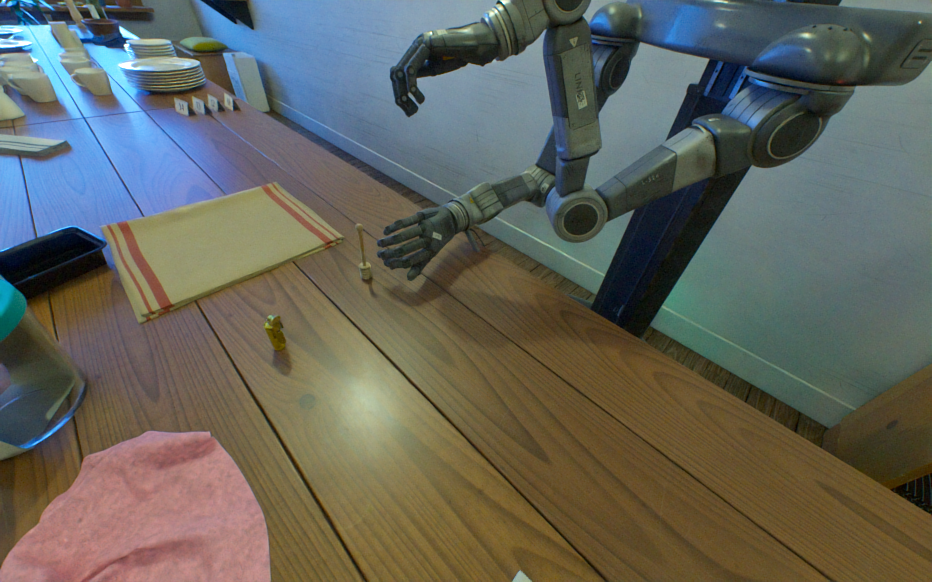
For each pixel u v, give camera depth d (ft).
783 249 3.854
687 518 1.210
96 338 1.610
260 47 10.886
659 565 1.104
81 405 1.369
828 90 1.423
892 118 2.945
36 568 0.922
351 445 1.322
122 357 1.544
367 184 2.967
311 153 3.387
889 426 3.326
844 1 2.859
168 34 13.489
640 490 1.269
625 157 4.610
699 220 2.756
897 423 3.259
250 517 1.115
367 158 9.172
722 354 4.799
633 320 3.512
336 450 1.305
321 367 1.573
